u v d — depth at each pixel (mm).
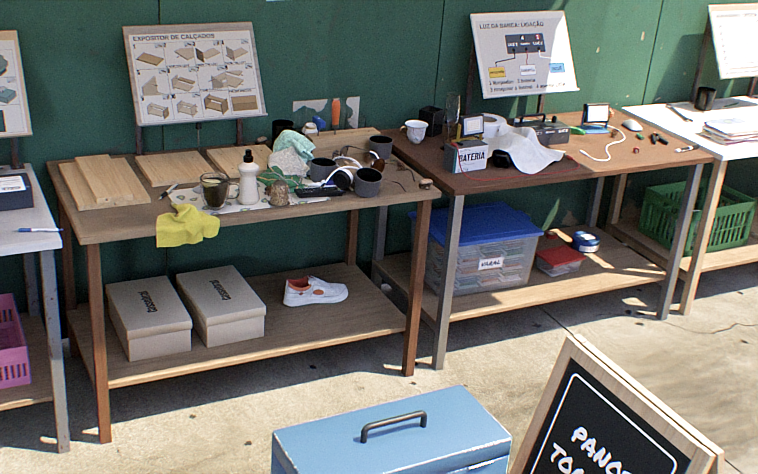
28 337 3209
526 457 2417
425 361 3613
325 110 3610
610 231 4460
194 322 3323
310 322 3429
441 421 1977
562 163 3520
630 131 3930
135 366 3096
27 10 2985
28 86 3084
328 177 3071
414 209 3999
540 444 2385
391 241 4017
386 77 3668
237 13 3294
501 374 3568
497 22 3706
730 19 4233
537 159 3469
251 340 3291
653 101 4352
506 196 4197
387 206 3821
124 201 2893
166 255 3575
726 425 3370
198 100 3171
